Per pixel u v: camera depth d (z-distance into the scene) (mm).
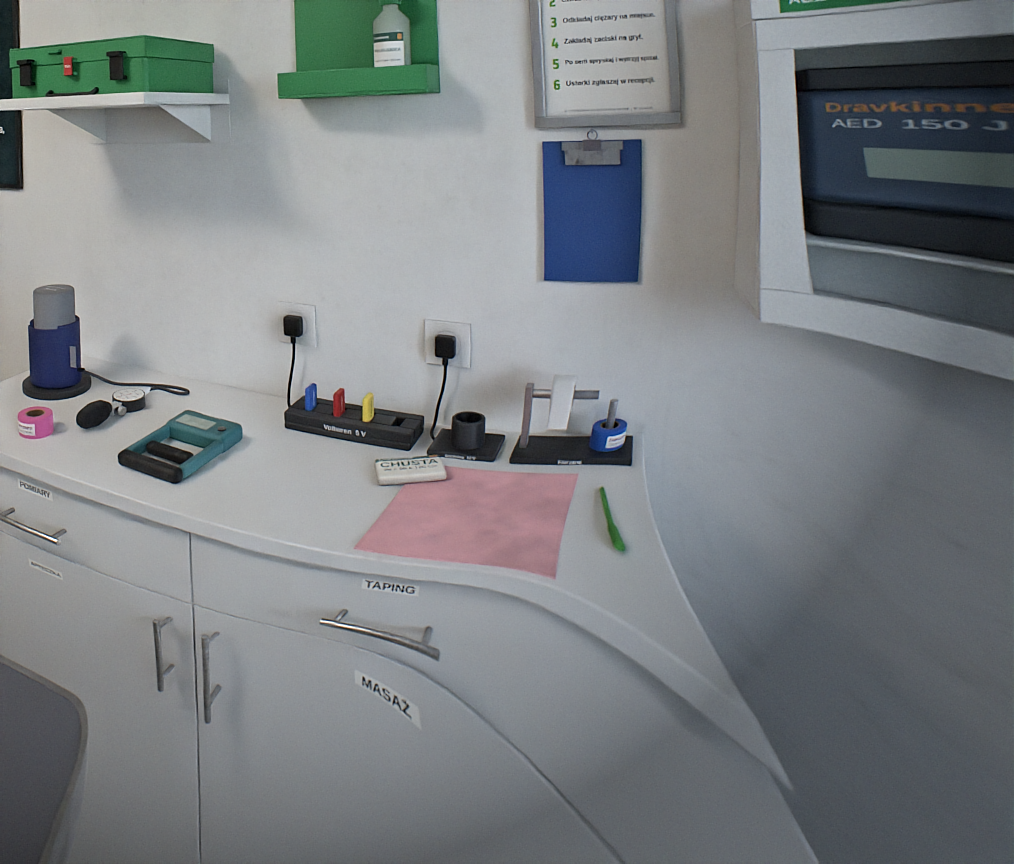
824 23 779
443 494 982
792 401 939
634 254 1075
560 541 773
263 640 931
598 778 714
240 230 1490
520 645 736
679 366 1017
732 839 675
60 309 1483
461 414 1164
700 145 1024
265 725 926
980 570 908
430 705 794
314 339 1387
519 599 735
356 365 1348
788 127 796
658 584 716
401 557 821
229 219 1505
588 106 1128
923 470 907
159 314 1604
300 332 1385
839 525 939
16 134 1843
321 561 868
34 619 1207
